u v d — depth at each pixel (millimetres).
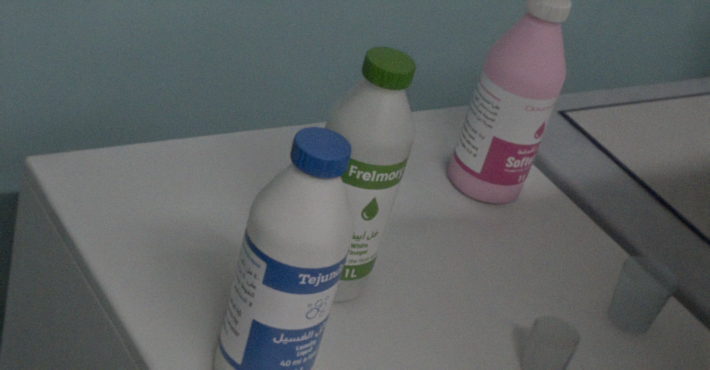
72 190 1233
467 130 1384
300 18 1546
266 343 1010
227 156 1353
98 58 1416
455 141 1506
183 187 1284
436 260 1290
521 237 1367
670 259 1407
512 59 1318
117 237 1189
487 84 1344
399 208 1354
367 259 1171
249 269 988
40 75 1388
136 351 1080
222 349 1046
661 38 1985
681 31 2003
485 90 1348
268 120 1621
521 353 1198
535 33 1309
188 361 1073
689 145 1650
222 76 1533
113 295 1120
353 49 1628
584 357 1218
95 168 1273
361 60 1648
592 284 1326
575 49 1882
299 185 953
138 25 1419
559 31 1319
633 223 1452
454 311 1227
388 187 1124
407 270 1263
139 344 1078
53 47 1375
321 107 1660
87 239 1175
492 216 1387
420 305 1221
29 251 1282
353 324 1171
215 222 1248
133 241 1190
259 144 1389
